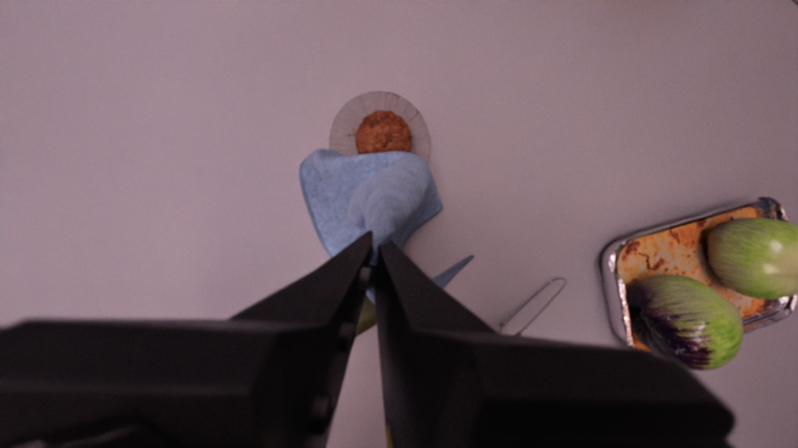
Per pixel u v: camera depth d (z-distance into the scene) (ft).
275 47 0.932
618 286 0.992
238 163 0.936
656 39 1.097
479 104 1.025
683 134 1.132
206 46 0.907
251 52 0.924
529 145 1.055
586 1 1.055
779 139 1.188
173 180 0.914
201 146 0.920
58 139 0.870
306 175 0.952
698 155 1.145
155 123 0.900
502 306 1.074
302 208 0.967
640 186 1.120
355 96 0.971
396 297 0.201
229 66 0.918
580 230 1.098
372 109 0.942
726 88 1.145
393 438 0.199
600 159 1.093
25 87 0.853
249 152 0.938
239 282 0.954
